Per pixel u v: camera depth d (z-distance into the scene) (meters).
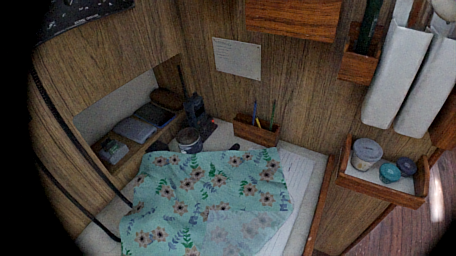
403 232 1.103
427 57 0.311
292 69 0.507
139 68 0.488
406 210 1.216
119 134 0.615
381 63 0.353
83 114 0.533
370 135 0.514
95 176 0.438
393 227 1.137
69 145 0.368
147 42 0.489
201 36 0.575
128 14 0.421
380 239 1.088
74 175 0.387
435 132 0.366
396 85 0.346
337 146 0.584
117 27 0.407
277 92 0.569
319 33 0.349
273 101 0.594
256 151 0.627
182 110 0.712
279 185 0.532
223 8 0.495
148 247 0.379
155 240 0.382
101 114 0.587
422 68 0.324
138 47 0.470
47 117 0.316
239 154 0.614
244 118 0.670
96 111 0.569
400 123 0.383
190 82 0.683
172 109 0.696
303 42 0.456
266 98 0.600
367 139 0.510
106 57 0.403
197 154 0.575
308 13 0.339
